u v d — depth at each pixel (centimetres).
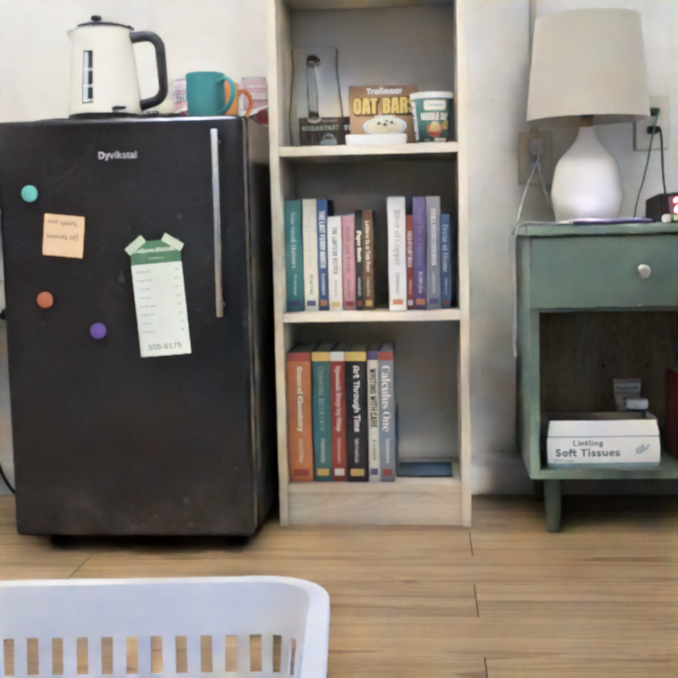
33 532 208.3
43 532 208.1
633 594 180.1
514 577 190.0
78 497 206.7
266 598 107.6
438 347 246.1
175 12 245.4
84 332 203.3
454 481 224.6
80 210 201.0
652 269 204.6
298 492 225.1
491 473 248.8
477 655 155.8
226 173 198.1
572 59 210.3
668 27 237.0
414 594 182.3
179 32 245.8
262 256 219.6
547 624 167.4
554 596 179.9
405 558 202.3
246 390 202.1
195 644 107.6
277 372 222.4
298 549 209.4
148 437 204.4
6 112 250.9
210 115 211.1
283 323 221.9
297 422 225.8
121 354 203.2
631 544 208.1
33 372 204.9
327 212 224.9
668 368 225.1
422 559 201.5
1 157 201.2
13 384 205.5
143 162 199.1
